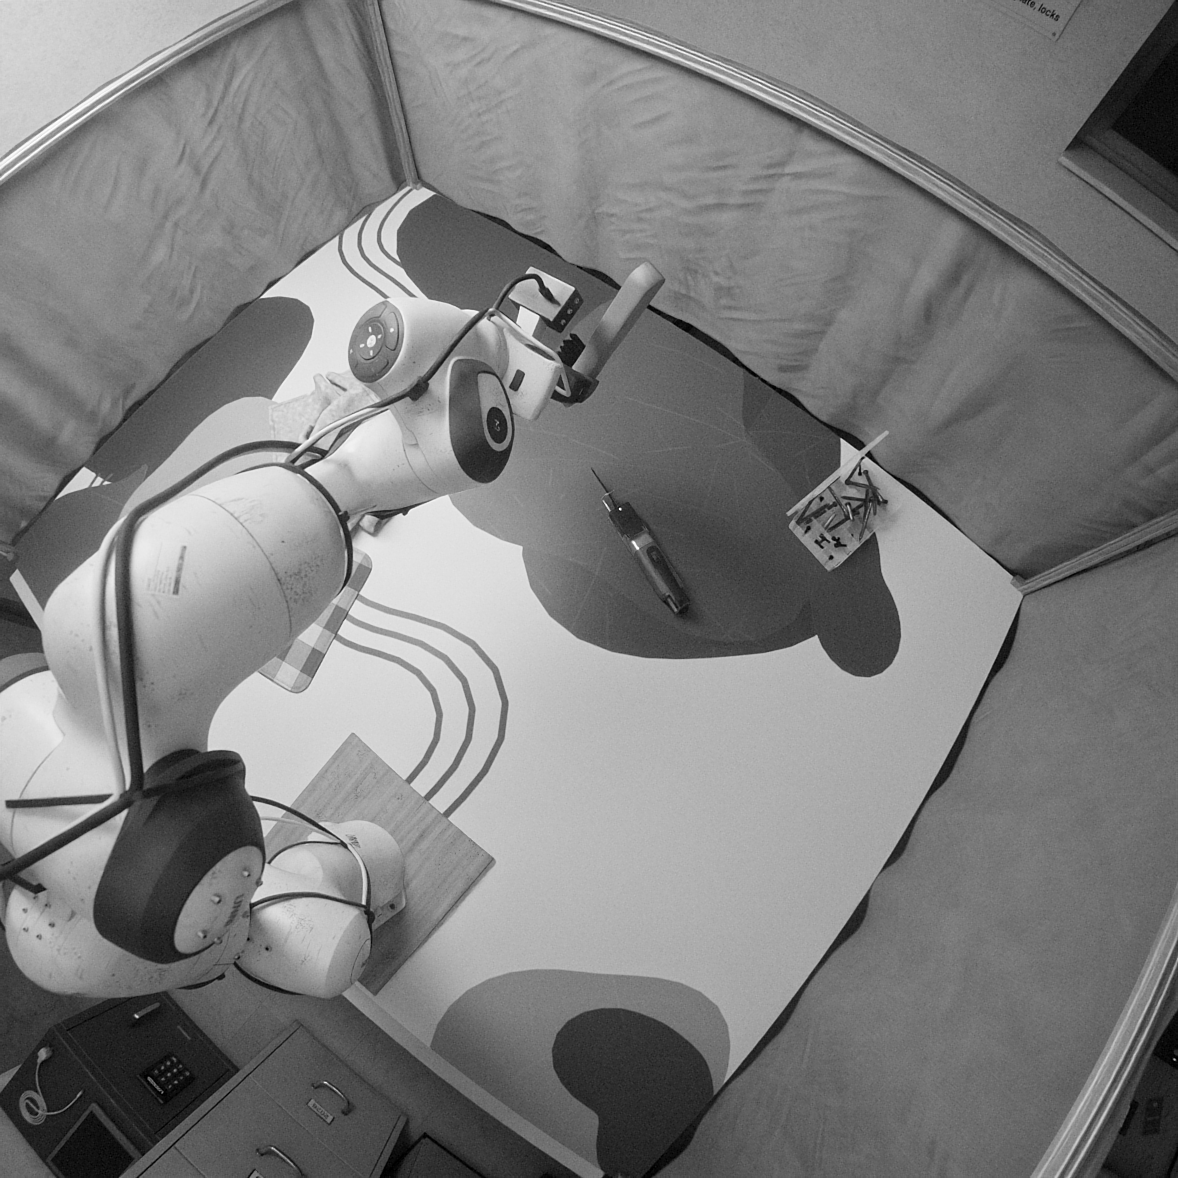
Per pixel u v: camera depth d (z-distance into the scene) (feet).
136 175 2.455
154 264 2.912
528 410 1.837
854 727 3.009
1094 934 1.412
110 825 0.698
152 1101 3.405
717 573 3.238
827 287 2.746
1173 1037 2.628
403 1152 4.298
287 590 0.971
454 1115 4.456
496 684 3.014
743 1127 2.073
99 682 0.679
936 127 3.842
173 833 0.727
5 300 2.277
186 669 0.802
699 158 2.586
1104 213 3.416
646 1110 2.380
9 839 0.686
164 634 0.768
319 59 2.825
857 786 2.914
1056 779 2.095
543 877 2.736
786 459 3.474
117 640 0.714
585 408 3.520
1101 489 2.408
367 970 2.518
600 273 7.394
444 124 3.395
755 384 3.632
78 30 2.387
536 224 3.834
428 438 1.532
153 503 0.902
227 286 3.524
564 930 2.660
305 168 3.314
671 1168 2.238
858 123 1.941
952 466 3.106
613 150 2.890
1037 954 1.536
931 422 2.940
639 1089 2.415
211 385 3.513
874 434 3.406
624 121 2.671
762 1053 2.462
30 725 0.749
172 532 0.833
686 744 2.959
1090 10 2.458
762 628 3.155
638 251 3.438
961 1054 1.523
